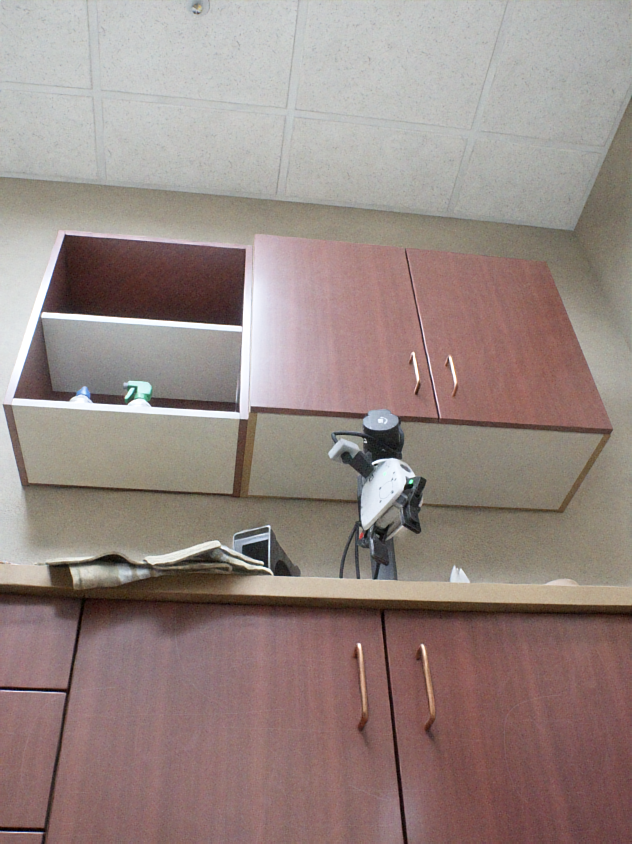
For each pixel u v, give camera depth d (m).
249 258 1.993
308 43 2.294
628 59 2.354
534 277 2.039
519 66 2.364
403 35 2.285
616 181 2.527
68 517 1.717
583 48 2.326
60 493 1.757
